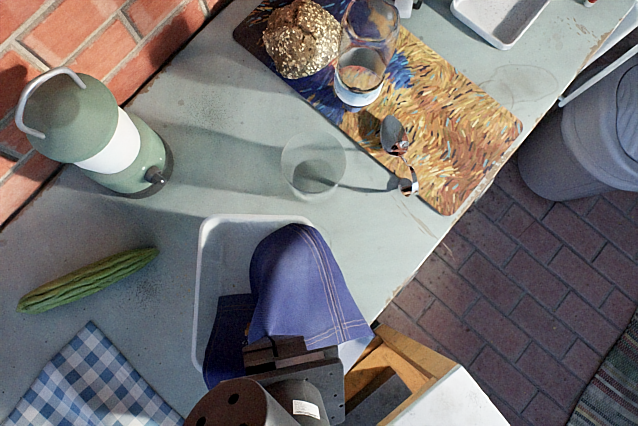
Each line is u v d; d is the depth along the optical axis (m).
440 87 0.628
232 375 0.496
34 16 0.426
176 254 0.590
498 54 0.640
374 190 0.605
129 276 0.584
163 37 0.597
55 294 0.544
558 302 1.425
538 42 0.644
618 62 0.836
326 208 0.601
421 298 1.424
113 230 0.595
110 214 0.599
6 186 0.553
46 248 0.590
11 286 0.582
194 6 0.604
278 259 0.498
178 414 0.554
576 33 0.647
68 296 0.547
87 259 0.588
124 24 0.527
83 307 0.577
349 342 0.569
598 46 0.643
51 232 0.594
